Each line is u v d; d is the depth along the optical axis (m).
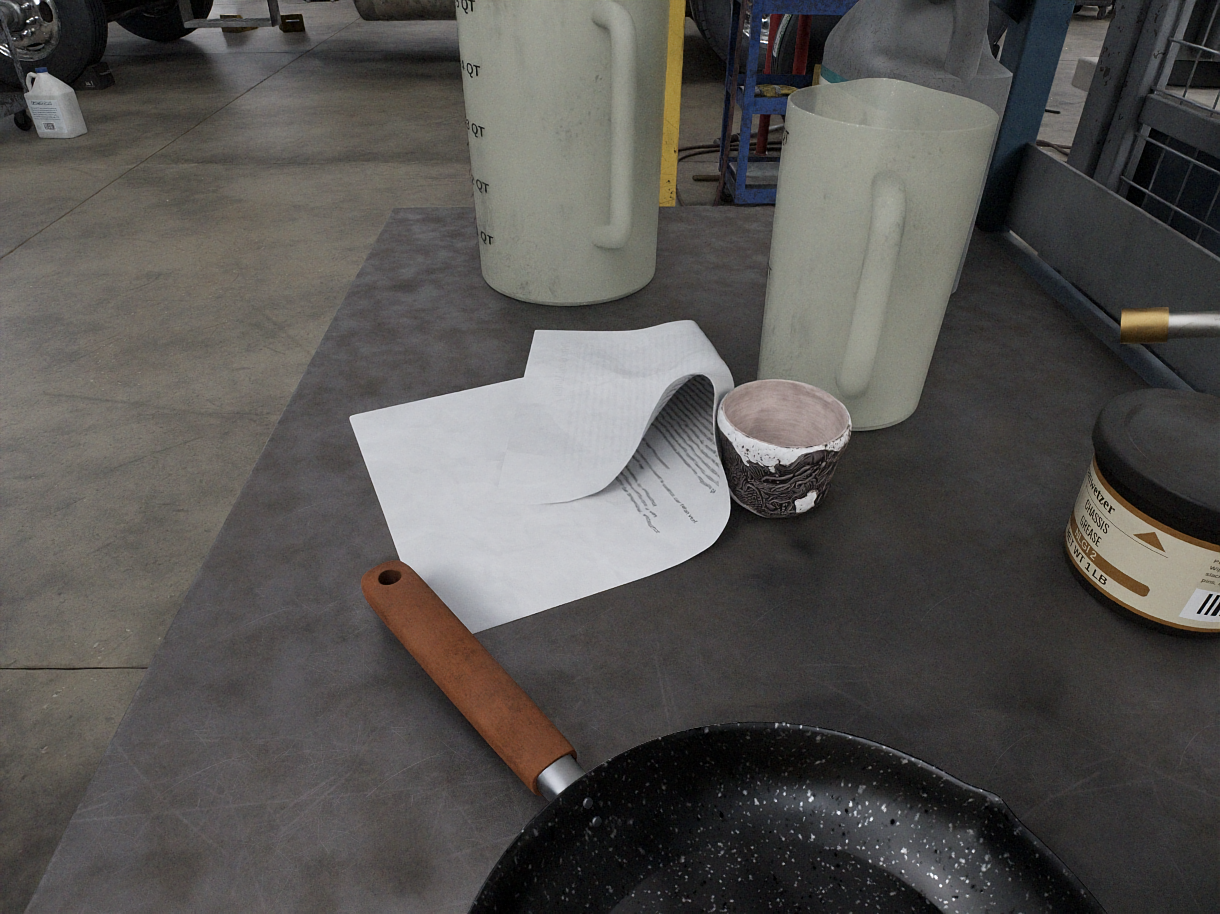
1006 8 0.781
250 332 2.567
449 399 0.578
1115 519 0.400
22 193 3.677
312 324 2.616
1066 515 0.483
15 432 2.100
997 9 5.595
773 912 0.289
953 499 0.494
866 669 0.387
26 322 2.614
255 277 2.913
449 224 0.863
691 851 0.307
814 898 0.293
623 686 0.378
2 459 2.002
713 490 0.490
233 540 0.455
